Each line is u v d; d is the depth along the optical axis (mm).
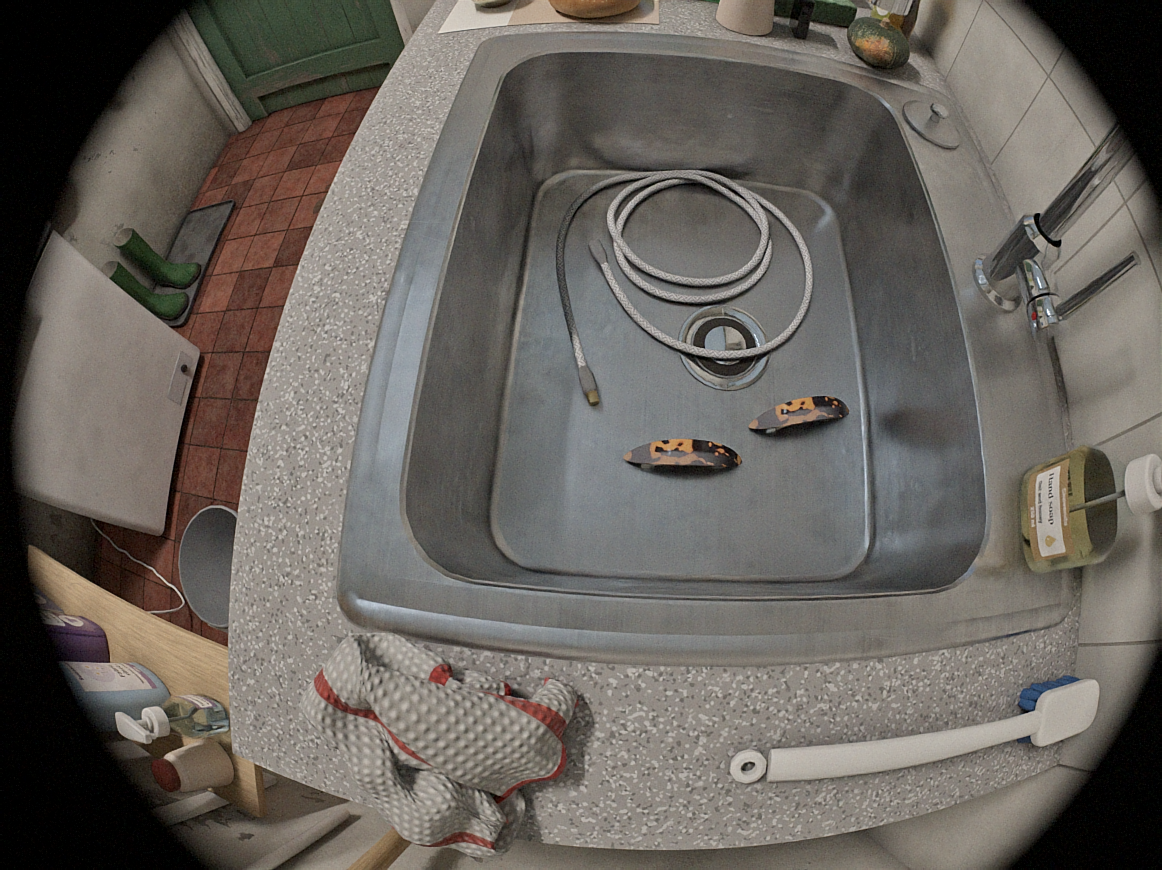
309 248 360
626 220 557
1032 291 275
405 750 208
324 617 281
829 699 263
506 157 452
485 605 282
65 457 753
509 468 481
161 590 1142
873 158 455
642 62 431
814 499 467
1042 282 268
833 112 453
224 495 1229
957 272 341
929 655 266
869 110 425
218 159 1655
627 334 517
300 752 254
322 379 326
